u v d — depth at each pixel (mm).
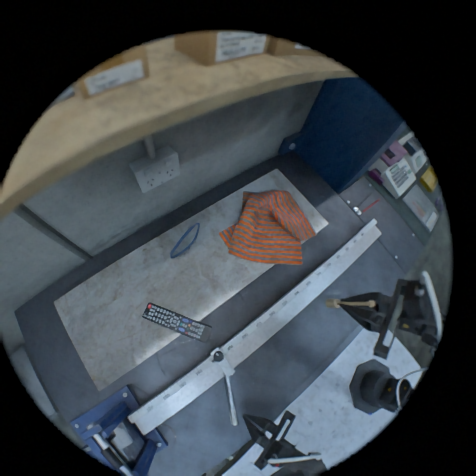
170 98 183
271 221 723
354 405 653
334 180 884
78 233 519
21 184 140
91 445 330
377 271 708
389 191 834
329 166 864
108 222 565
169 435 495
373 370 693
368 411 645
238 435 510
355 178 781
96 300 588
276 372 572
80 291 591
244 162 756
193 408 524
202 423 513
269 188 774
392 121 541
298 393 558
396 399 543
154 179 492
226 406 533
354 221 768
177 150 508
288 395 554
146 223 690
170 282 626
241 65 217
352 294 670
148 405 462
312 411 645
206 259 660
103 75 163
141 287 613
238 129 578
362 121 633
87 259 646
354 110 631
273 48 228
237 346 542
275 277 664
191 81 196
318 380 680
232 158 687
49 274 564
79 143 157
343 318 641
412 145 821
